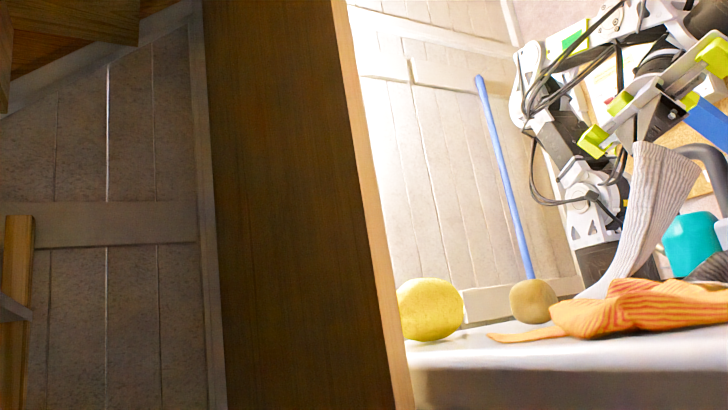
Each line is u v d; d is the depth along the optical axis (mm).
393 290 357
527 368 253
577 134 647
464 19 1639
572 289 1427
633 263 359
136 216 882
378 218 371
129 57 994
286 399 543
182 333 872
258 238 651
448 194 1325
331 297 425
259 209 645
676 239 782
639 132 421
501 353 276
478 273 1284
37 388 743
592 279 580
